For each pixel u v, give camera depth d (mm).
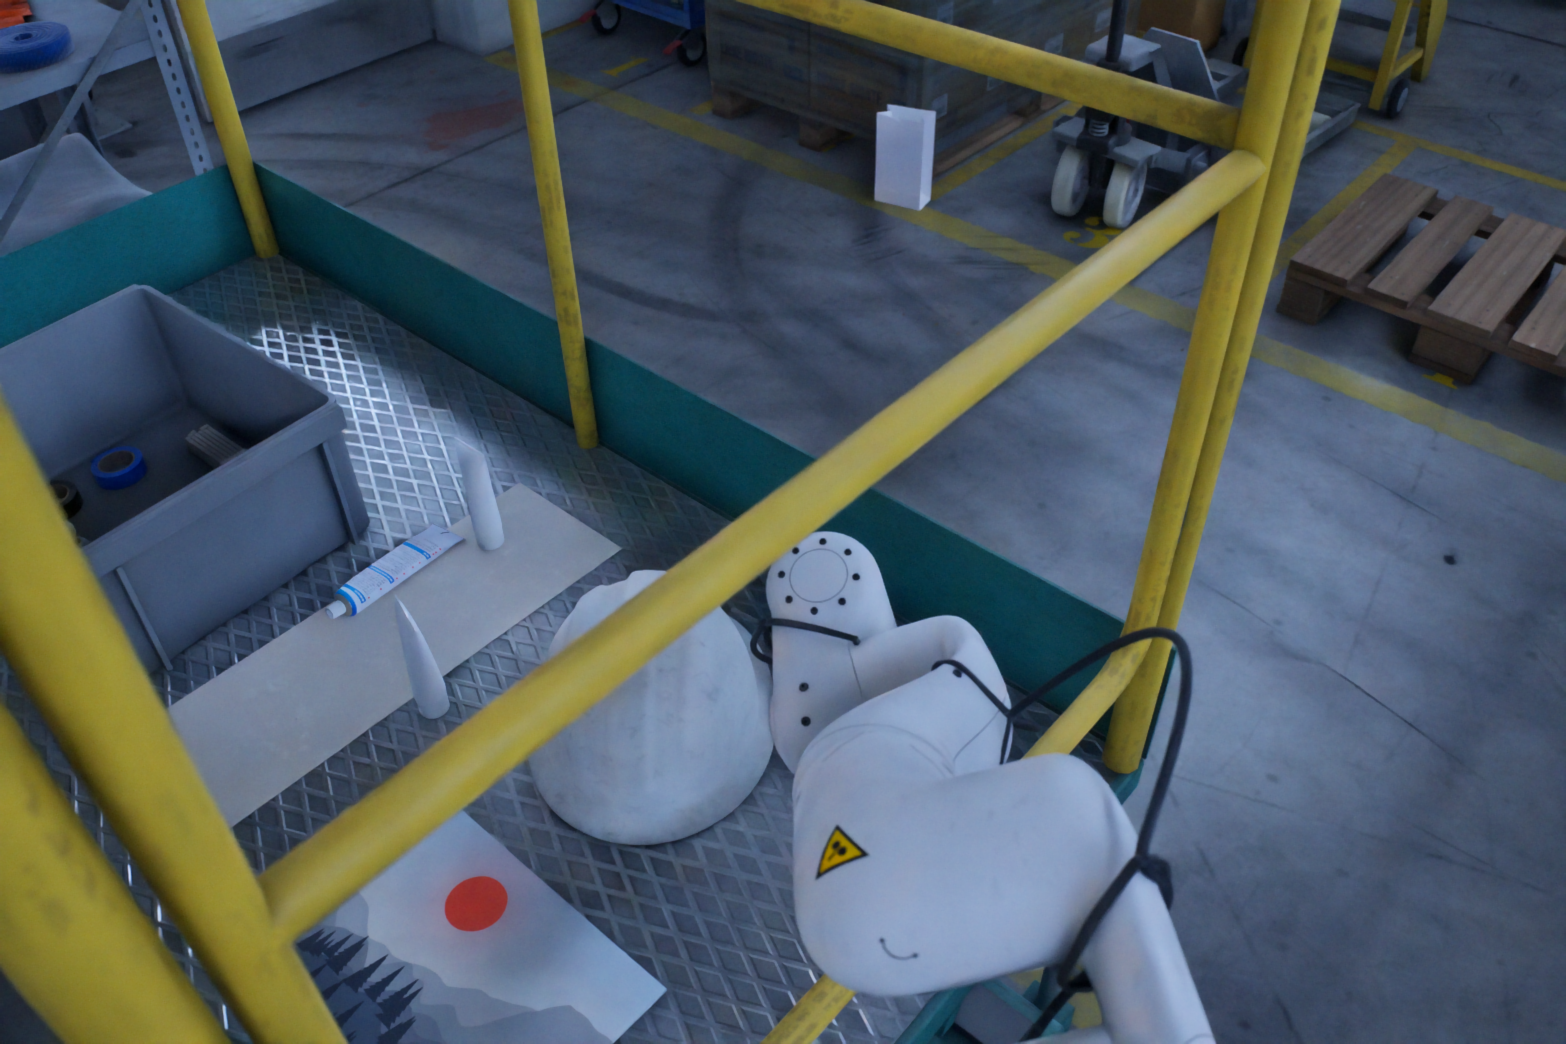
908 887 492
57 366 1386
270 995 360
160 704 298
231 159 1707
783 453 1244
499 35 4359
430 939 988
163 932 998
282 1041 376
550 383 1485
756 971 967
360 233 1620
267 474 1207
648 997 949
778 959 975
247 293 1736
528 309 1432
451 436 1481
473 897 1016
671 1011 944
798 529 478
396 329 1657
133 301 1427
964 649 704
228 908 331
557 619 1254
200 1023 342
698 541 1336
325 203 1645
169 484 1417
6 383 1347
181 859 312
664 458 1399
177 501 1140
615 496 1394
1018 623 1136
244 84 4001
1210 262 751
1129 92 764
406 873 1033
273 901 354
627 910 1009
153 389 1493
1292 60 661
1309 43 672
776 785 1099
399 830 377
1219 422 844
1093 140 3138
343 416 1253
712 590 452
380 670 1206
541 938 987
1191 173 3308
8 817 263
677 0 4169
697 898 1016
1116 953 469
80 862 286
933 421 526
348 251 1672
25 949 282
